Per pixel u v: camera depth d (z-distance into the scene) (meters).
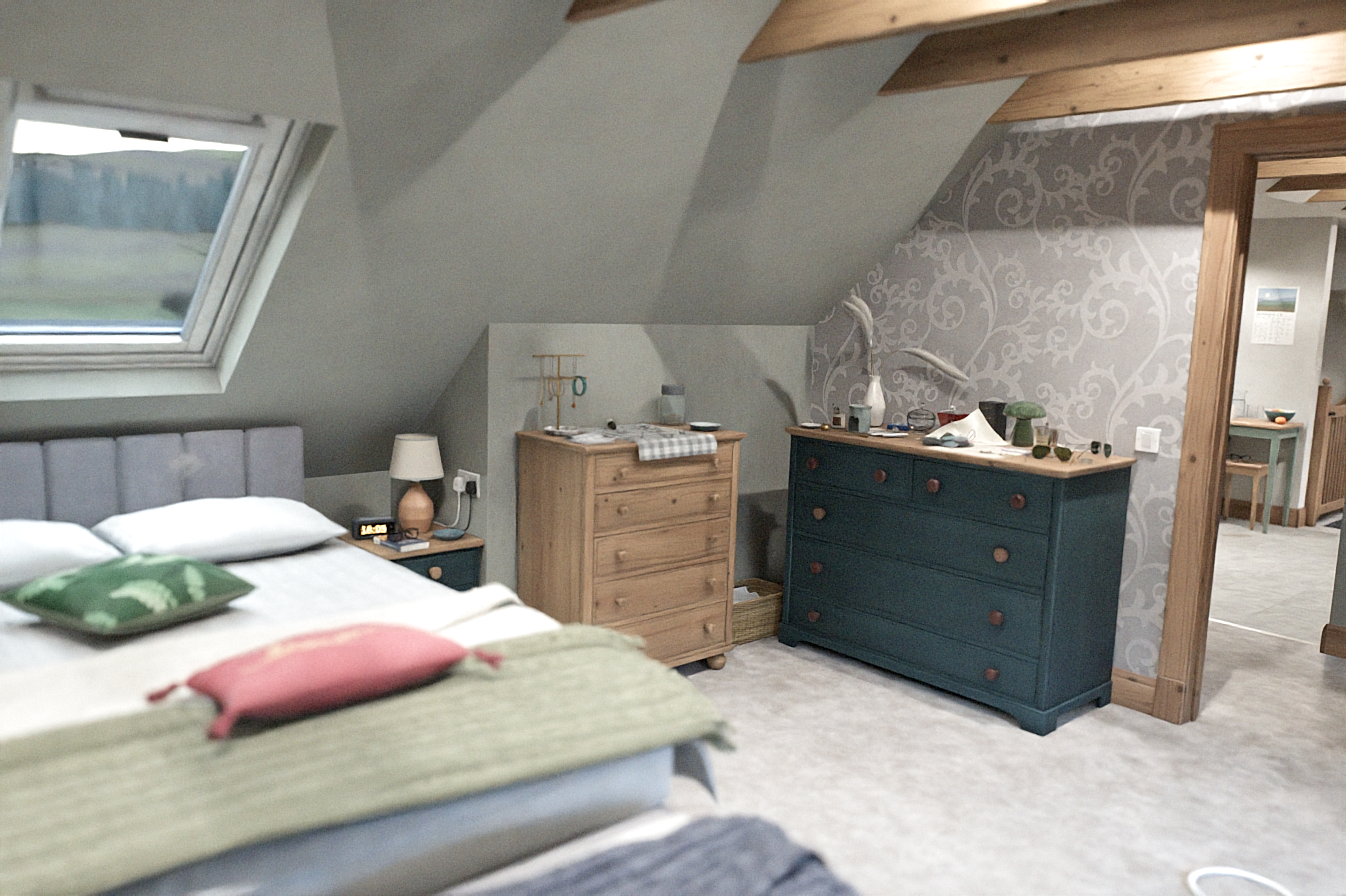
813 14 2.873
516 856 2.009
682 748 2.368
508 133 2.955
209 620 2.632
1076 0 2.354
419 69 2.625
